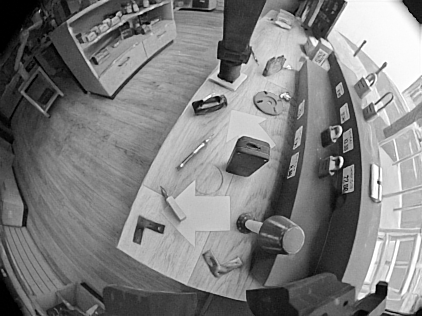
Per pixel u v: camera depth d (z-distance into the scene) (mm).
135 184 887
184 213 267
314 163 248
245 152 190
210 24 1695
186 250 247
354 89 260
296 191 230
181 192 279
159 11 970
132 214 255
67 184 806
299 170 247
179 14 1870
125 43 900
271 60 345
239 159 214
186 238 253
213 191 286
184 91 1151
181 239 252
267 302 57
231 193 288
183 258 241
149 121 1035
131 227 247
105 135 968
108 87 912
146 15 972
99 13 523
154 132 1011
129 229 245
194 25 1651
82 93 1091
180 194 277
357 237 142
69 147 899
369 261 129
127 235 241
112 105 1059
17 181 625
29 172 730
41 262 437
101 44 835
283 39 545
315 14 669
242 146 191
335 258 159
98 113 1024
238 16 129
